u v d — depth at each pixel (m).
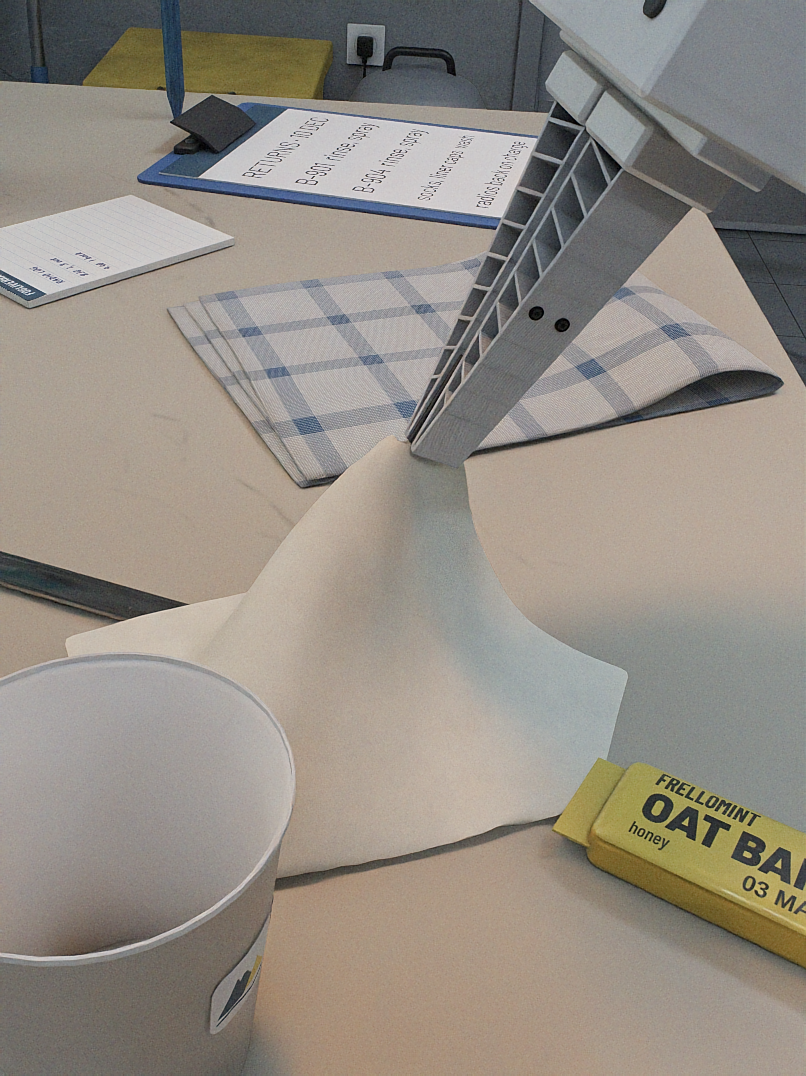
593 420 0.539
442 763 0.344
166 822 0.278
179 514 0.465
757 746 0.373
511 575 0.443
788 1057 0.283
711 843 0.316
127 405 0.538
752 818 0.325
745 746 0.372
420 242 0.733
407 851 0.325
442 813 0.332
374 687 0.341
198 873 0.283
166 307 0.631
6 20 2.539
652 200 0.283
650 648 0.411
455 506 0.368
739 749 0.371
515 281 0.310
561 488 0.497
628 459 0.521
